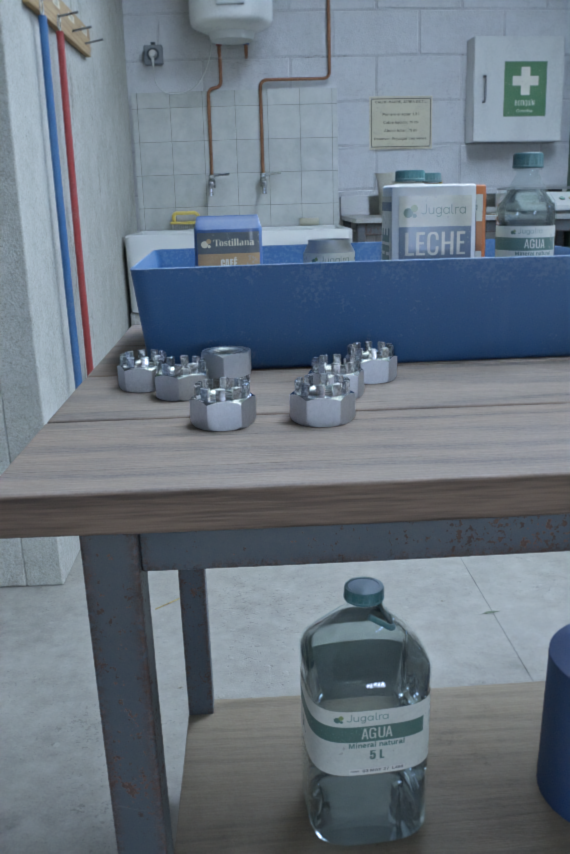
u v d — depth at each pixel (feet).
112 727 1.929
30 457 1.859
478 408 2.166
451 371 2.620
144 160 12.039
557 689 3.282
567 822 3.324
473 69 11.555
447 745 3.843
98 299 8.976
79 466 1.786
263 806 3.486
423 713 3.107
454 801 3.476
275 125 11.979
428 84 11.949
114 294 10.057
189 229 12.099
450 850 3.207
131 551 1.798
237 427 2.025
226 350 2.555
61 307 7.188
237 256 3.239
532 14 11.718
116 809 2.001
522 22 11.745
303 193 12.283
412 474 1.674
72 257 7.708
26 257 6.093
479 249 3.287
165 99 11.803
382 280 2.635
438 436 1.928
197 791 3.588
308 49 11.739
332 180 12.246
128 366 2.444
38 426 6.460
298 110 11.931
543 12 11.716
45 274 6.654
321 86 11.897
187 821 3.409
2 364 6.302
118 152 10.733
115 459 1.827
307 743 3.247
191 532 1.826
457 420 2.058
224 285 2.599
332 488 1.642
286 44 11.705
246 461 1.788
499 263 2.644
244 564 1.855
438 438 1.913
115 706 1.912
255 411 2.093
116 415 2.202
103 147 9.592
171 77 11.768
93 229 8.813
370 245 3.618
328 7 11.482
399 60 11.834
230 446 1.898
